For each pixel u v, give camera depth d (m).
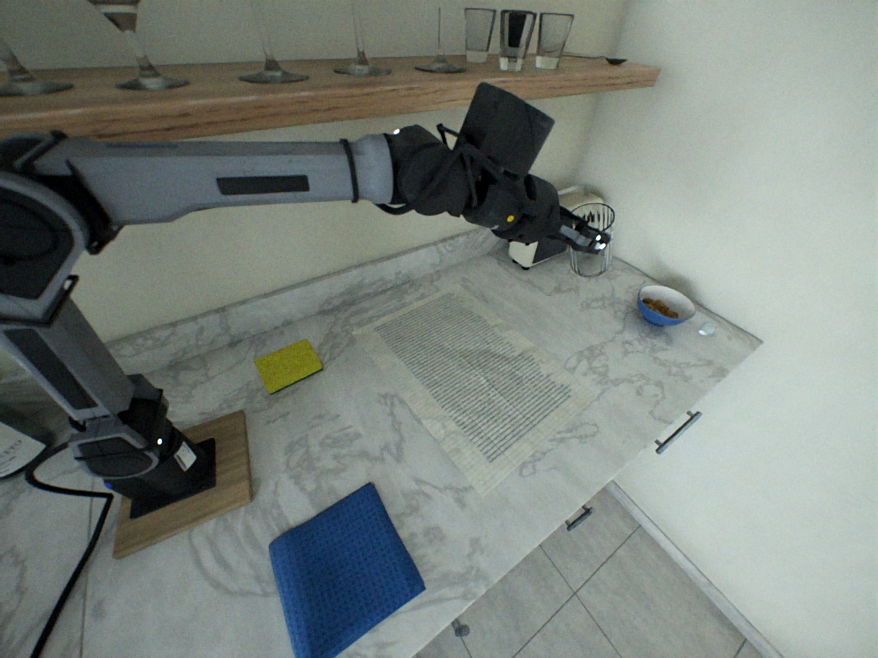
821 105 0.540
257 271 0.619
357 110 0.350
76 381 0.289
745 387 0.797
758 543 0.918
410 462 0.508
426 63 0.483
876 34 0.473
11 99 0.259
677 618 1.094
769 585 0.938
